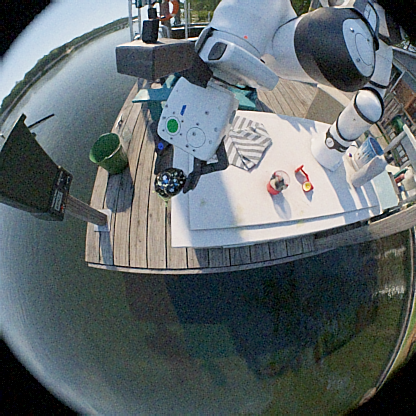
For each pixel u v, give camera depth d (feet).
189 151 0.681
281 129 2.023
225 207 1.557
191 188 0.822
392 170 3.325
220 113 0.554
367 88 0.729
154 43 0.186
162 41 0.204
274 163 1.783
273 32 0.343
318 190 1.681
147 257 3.119
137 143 4.235
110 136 3.396
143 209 3.509
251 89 0.584
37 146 1.030
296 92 5.921
